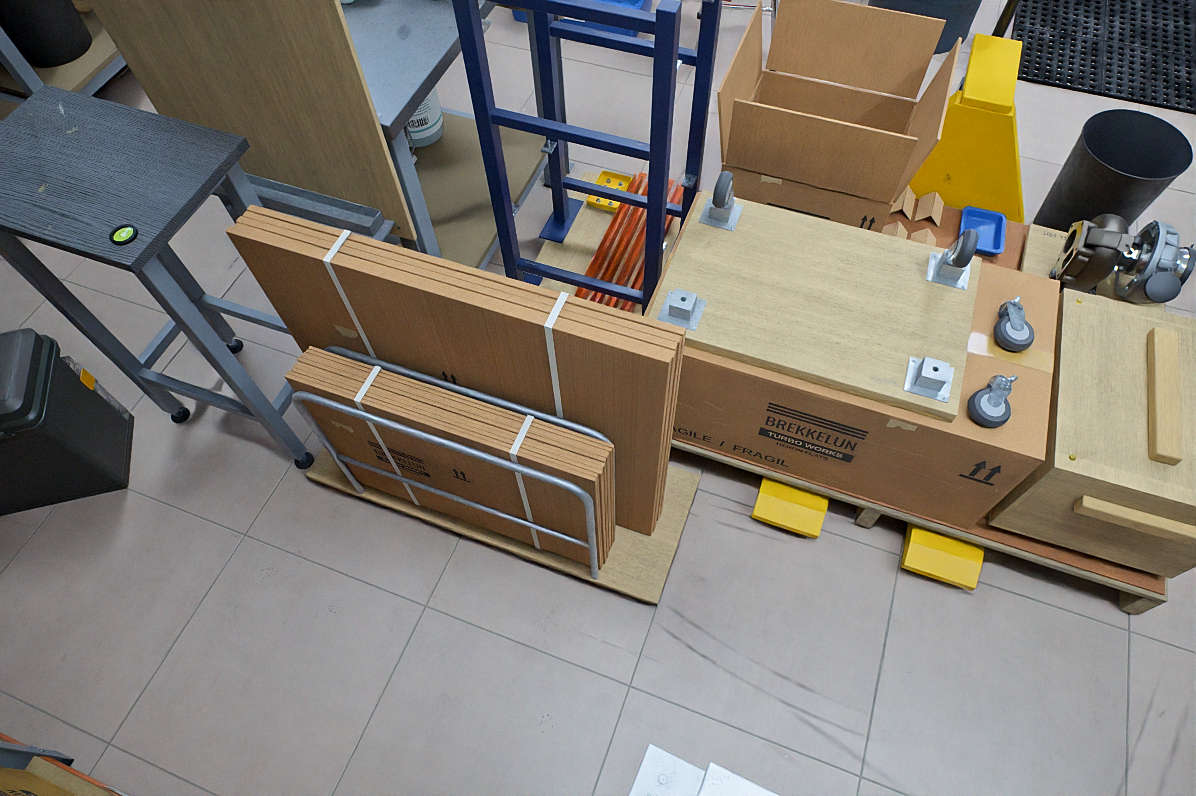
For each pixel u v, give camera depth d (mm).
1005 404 1353
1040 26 2732
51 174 1290
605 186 2070
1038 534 1556
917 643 1623
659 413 1216
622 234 2153
